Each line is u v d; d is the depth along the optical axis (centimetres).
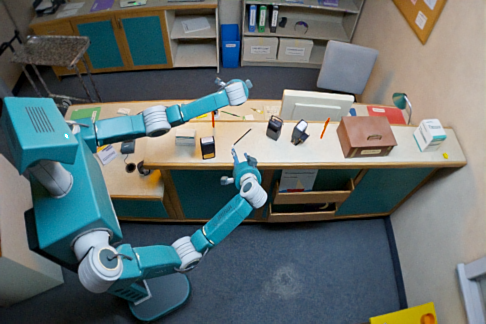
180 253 88.6
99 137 87.9
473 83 122.6
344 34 289.9
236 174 100.4
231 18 303.7
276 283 200.3
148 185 157.4
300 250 213.4
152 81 304.6
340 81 218.4
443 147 134.9
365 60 198.7
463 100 131.8
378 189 174.7
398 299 190.7
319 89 303.7
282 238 218.4
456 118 138.8
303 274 203.7
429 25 154.1
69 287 190.7
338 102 141.0
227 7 292.0
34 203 64.9
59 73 294.7
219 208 191.4
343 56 200.7
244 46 296.4
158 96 292.8
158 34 265.1
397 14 192.6
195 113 98.8
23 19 274.4
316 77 313.7
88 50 273.0
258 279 201.8
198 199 179.2
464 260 127.5
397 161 129.5
